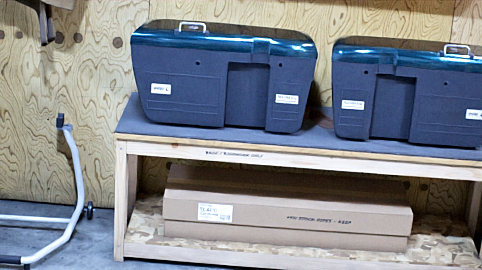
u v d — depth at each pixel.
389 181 4.096
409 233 3.820
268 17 3.957
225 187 3.921
